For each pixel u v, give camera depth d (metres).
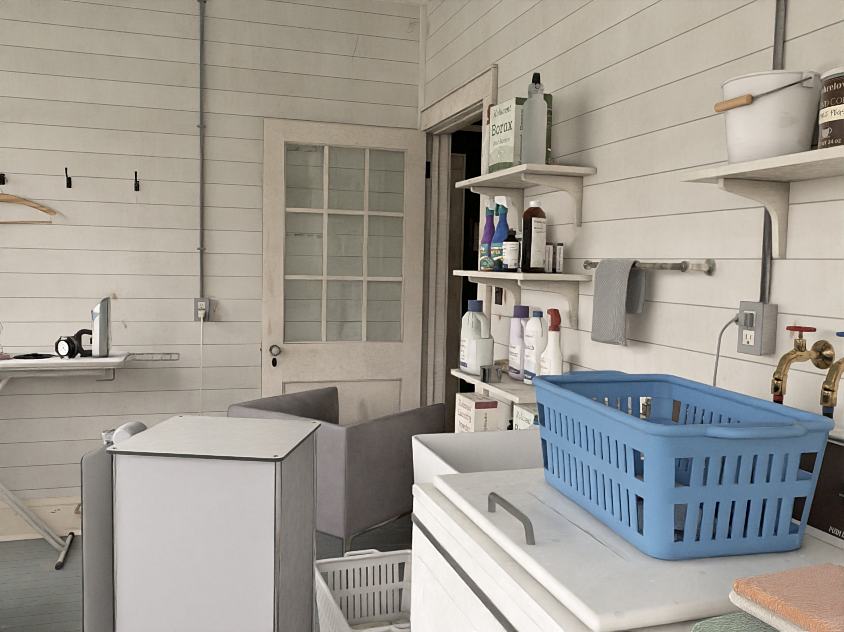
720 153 1.780
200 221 3.703
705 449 1.033
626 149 2.160
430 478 1.981
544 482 1.432
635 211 2.117
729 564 1.054
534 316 2.531
